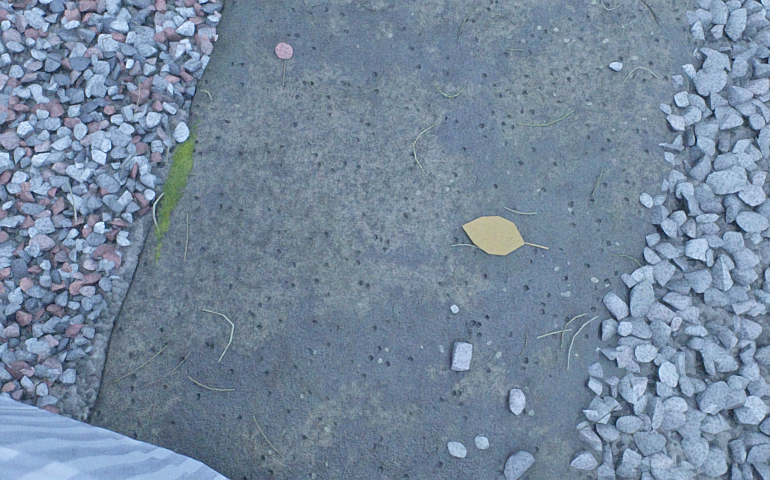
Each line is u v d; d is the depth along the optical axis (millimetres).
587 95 760
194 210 731
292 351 696
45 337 707
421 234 723
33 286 713
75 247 731
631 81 763
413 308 705
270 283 712
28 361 707
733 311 710
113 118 760
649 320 712
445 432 676
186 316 705
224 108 760
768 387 692
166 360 695
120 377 692
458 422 678
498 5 785
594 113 755
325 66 771
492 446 673
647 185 735
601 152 743
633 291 707
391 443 675
